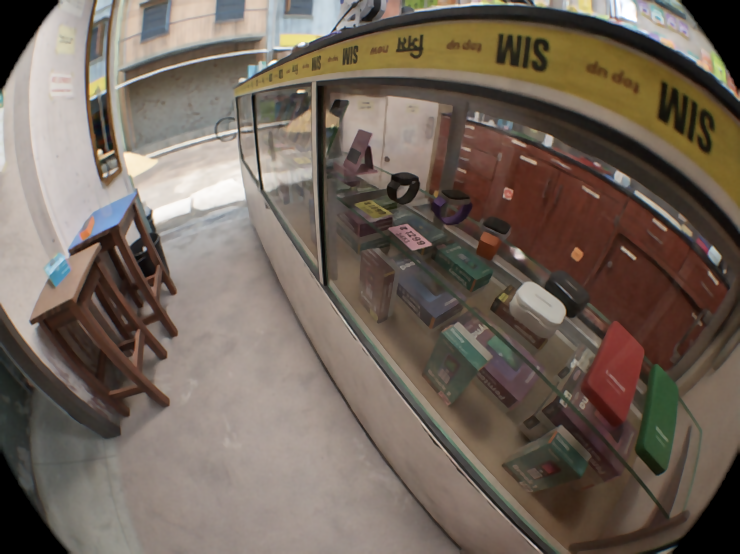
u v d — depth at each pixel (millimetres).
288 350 944
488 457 237
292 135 464
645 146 58
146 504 345
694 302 449
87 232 476
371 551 415
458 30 113
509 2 212
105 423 439
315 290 610
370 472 618
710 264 332
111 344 454
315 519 485
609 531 68
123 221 592
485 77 118
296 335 1003
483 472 252
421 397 339
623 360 171
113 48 521
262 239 1306
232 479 535
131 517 268
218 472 540
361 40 190
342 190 350
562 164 928
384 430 519
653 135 51
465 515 308
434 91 533
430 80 155
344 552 408
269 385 819
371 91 757
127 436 508
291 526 455
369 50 189
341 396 818
